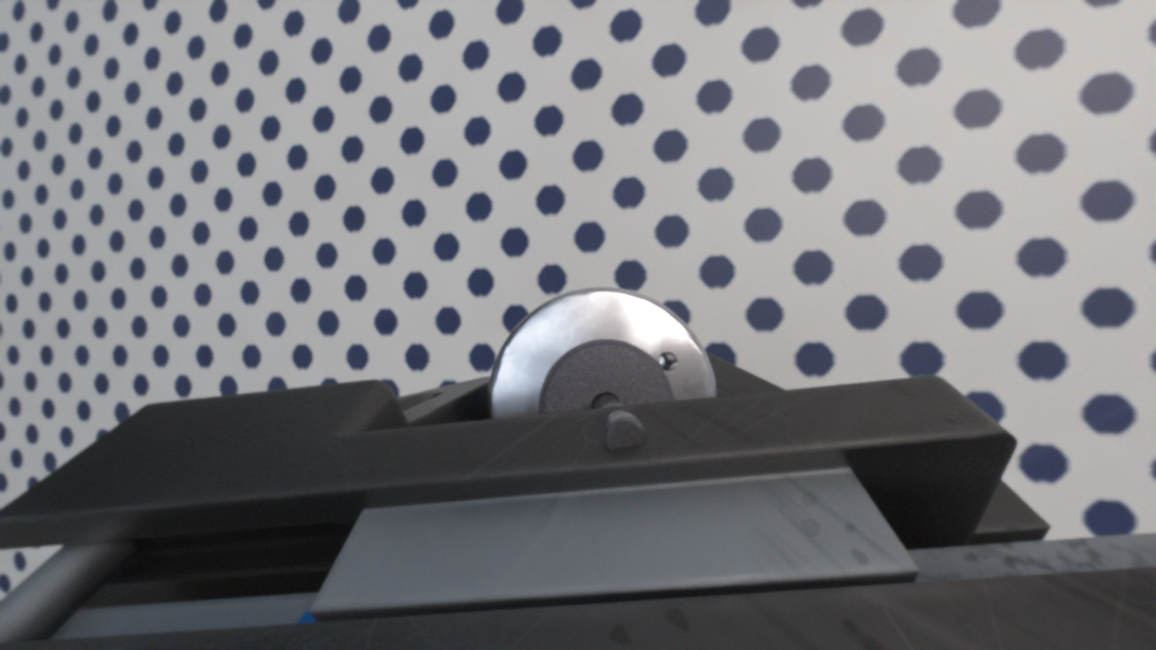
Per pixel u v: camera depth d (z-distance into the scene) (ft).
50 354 0.926
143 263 0.849
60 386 0.919
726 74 0.564
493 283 0.654
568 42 0.619
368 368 0.715
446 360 0.677
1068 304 0.475
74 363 0.906
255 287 0.776
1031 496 0.486
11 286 0.958
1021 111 0.484
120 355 0.870
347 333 0.725
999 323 0.492
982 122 0.493
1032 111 0.481
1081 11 0.469
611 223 0.606
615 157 0.603
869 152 0.523
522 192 0.640
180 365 0.827
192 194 0.812
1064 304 0.476
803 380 0.545
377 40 0.702
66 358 0.913
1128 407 0.463
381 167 0.703
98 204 0.880
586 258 0.616
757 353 0.559
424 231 0.684
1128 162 0.460
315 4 0.733
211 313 0.804
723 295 0.569
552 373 0.204
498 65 0.647
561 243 0.626
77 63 0.891
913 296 0.513
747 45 0.557
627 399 0.201
